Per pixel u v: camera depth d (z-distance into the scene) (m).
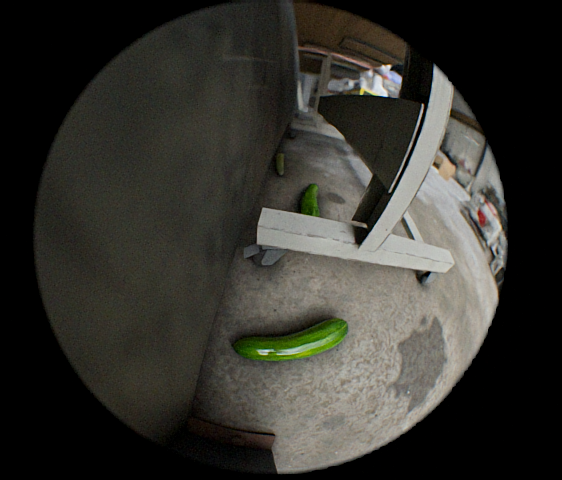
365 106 0.198
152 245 0.101
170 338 0.125
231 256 0.341
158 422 0.055
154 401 0.069
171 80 0.061
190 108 0.098
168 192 0.109
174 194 0.118
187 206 0.143
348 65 0.629
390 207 0.166
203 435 0.098
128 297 0.075
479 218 0.817
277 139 0.797
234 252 0.361
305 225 0.257
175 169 0.110
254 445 0.098
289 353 0.204
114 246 0.064
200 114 0.115
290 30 0.309
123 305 0.069
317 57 0.642
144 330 0.088
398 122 0.118
